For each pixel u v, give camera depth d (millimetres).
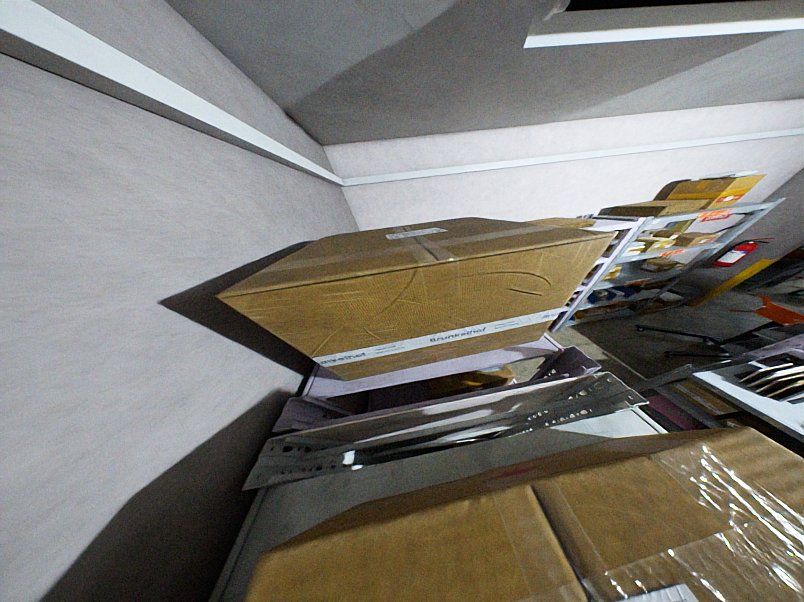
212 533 195
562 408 439
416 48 482
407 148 1163
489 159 1280
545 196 1545
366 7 369
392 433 434
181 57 320
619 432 245
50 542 121
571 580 87
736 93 1070
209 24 365
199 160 299
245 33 391
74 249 161
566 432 251
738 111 1308
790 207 1850
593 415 318
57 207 159
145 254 205
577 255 220
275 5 346
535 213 1648
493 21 433
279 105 653
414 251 234
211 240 282
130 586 143
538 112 994
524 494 113
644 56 630
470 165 1259
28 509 118
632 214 1520
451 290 221
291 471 284
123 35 243
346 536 106
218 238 294
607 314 2538
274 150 470
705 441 126
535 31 403
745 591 81
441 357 365
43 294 142
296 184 617
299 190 626
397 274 188
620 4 361
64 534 126
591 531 99
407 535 105
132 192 209
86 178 179
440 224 455
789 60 774
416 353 333
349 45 450
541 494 113
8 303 129
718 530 95
